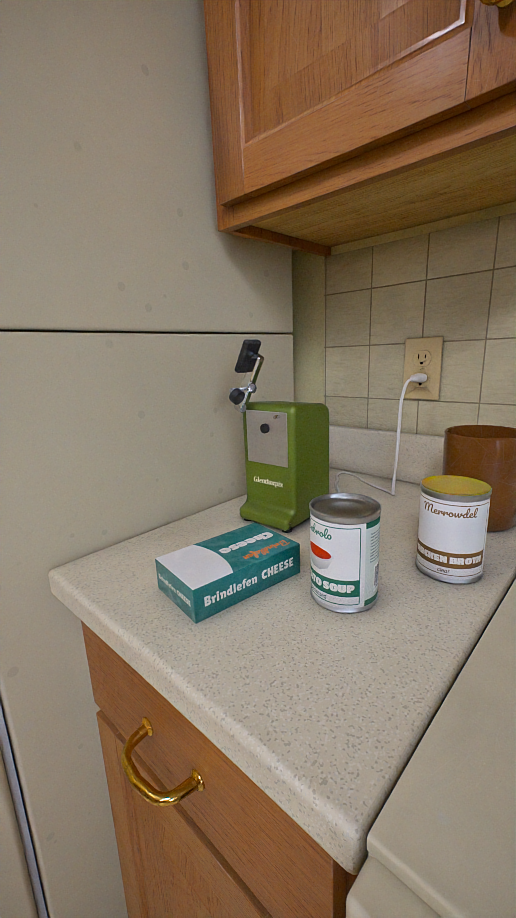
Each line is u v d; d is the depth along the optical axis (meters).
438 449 0.773
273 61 0.509
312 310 0.920
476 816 0.240
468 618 0.414
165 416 0.669
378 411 0.855
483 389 0.712
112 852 0.725
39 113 0.485
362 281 0.819
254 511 0.652
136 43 0.554
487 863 0.219
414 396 0.791
